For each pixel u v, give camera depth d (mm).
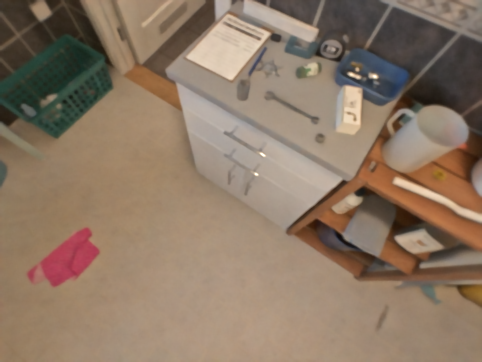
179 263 1324
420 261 937
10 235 1375
